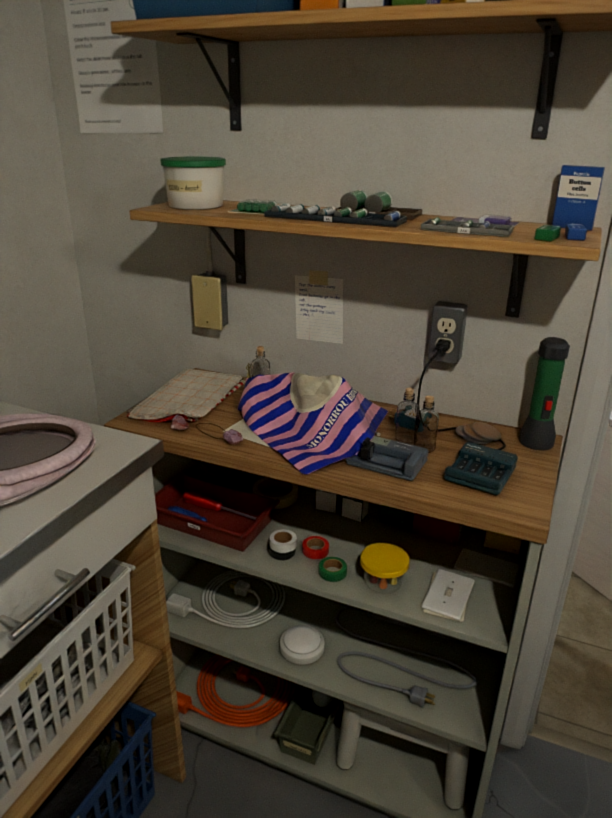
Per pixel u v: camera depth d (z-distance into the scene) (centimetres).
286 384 124.4
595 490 198.1
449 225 100.8
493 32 96.6
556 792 143.5
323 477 104.3
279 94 115.7
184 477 142.2
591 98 96.6
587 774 147.5
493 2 80.2
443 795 135.1
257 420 119.4
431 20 85.0
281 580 119.0
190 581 154.5
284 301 132.3
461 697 124.4
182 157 118.6
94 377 163.6
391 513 133.4
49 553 87.6
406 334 124.2
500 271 112.3
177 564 152.3
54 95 135.1
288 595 150.4
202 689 158.8
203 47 106.6
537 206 105.7
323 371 135.1
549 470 106.6
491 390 121.7
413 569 121.3
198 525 127.7
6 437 104.2
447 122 106.2
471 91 102.9
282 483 146.5
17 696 93.8
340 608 145.6
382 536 130.7
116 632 123.3
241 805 140.4
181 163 111.2
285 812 139.1
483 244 92.5
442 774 139.5
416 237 96.1
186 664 166.3
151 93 125.8
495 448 113.4
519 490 100.9
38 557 85.7
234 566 122.7
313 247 124.9
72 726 109.5
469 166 107.5
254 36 106.1
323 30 97.3
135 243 141.8
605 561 199.5
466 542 129.1
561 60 96.2
